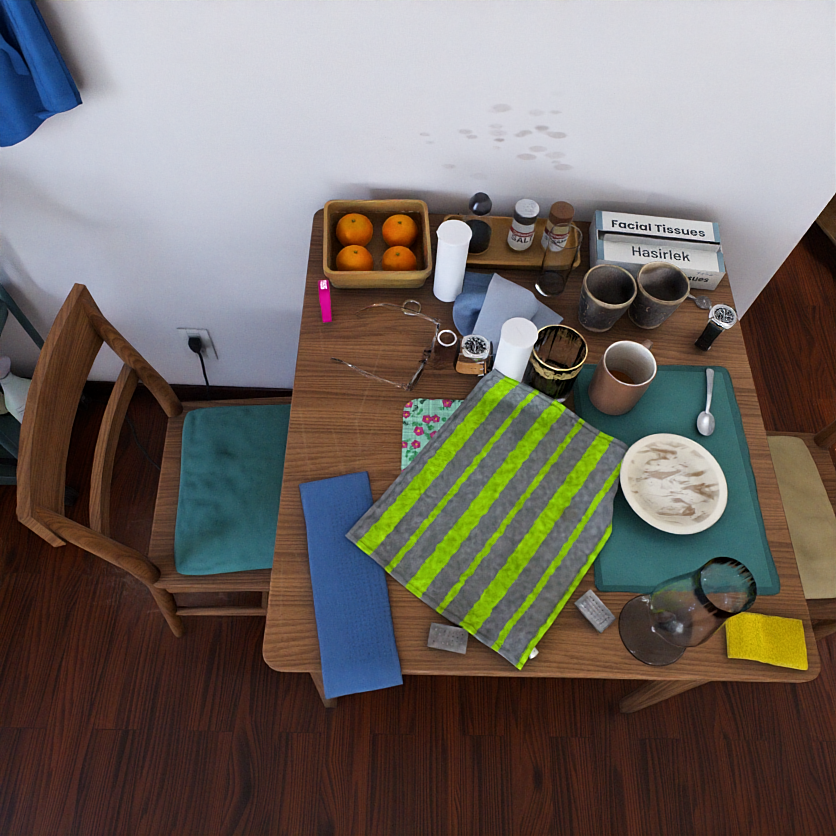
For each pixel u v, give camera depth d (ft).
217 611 4.594
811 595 4.024
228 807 4.648
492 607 3.004
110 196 4.028
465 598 3.020
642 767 4.914
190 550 3.909
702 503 3.263
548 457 3.352
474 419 3.424
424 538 3.127
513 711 5.033
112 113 3.532
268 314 5.012
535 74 3.314
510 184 3.915
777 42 3.159
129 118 3.557
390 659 2.865
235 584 3.921
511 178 3.876
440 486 3.249
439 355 3.609
